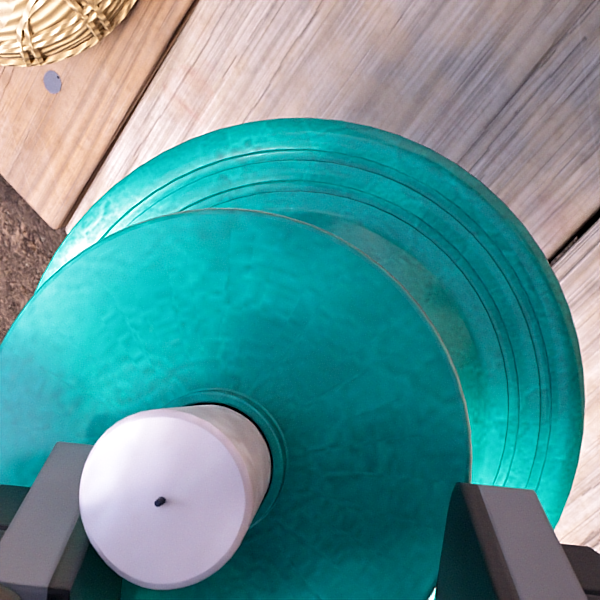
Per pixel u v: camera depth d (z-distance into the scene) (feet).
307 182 0.790
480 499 0.397
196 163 0.798
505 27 1.458
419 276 0.774
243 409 0.427
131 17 1.736
